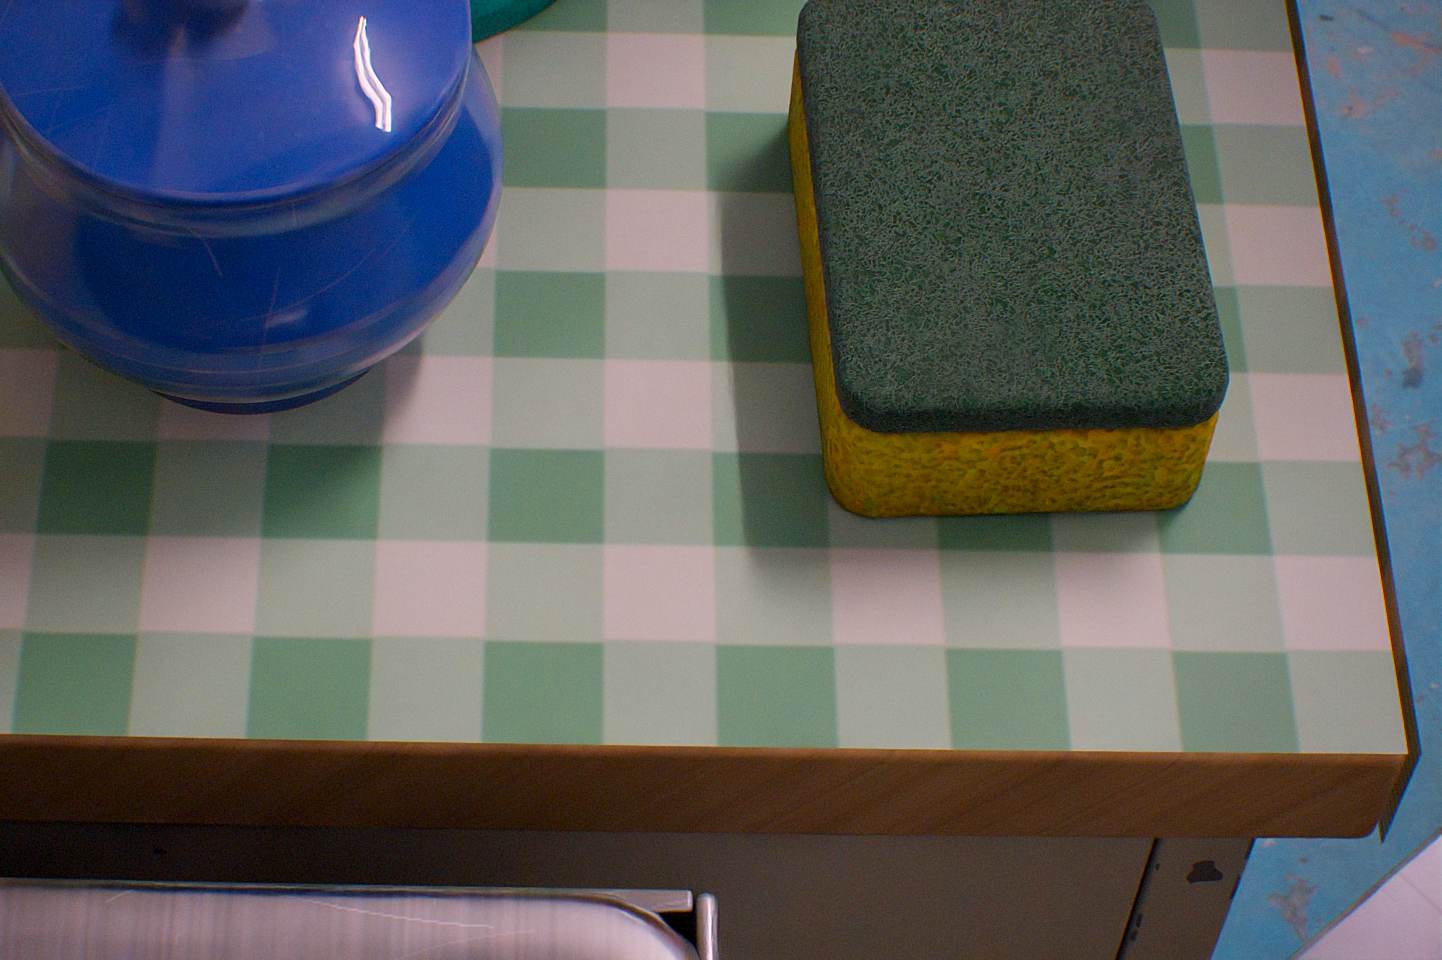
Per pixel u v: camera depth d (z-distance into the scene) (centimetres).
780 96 61.2
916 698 53.5
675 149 60.3
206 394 53.4
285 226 51.0
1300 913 149.8
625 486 55.8
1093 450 54.3
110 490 55.2
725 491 55.8
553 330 57.7
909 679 53.7
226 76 50.8
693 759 53.2
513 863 57.4
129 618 53.7
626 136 60.4
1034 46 57.9
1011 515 55.8
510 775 53.5
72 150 50.5
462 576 54.5
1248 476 56.5
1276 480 56.5
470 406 56.6
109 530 54.7
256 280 51.5
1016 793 54.1
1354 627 54.8
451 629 53.9
